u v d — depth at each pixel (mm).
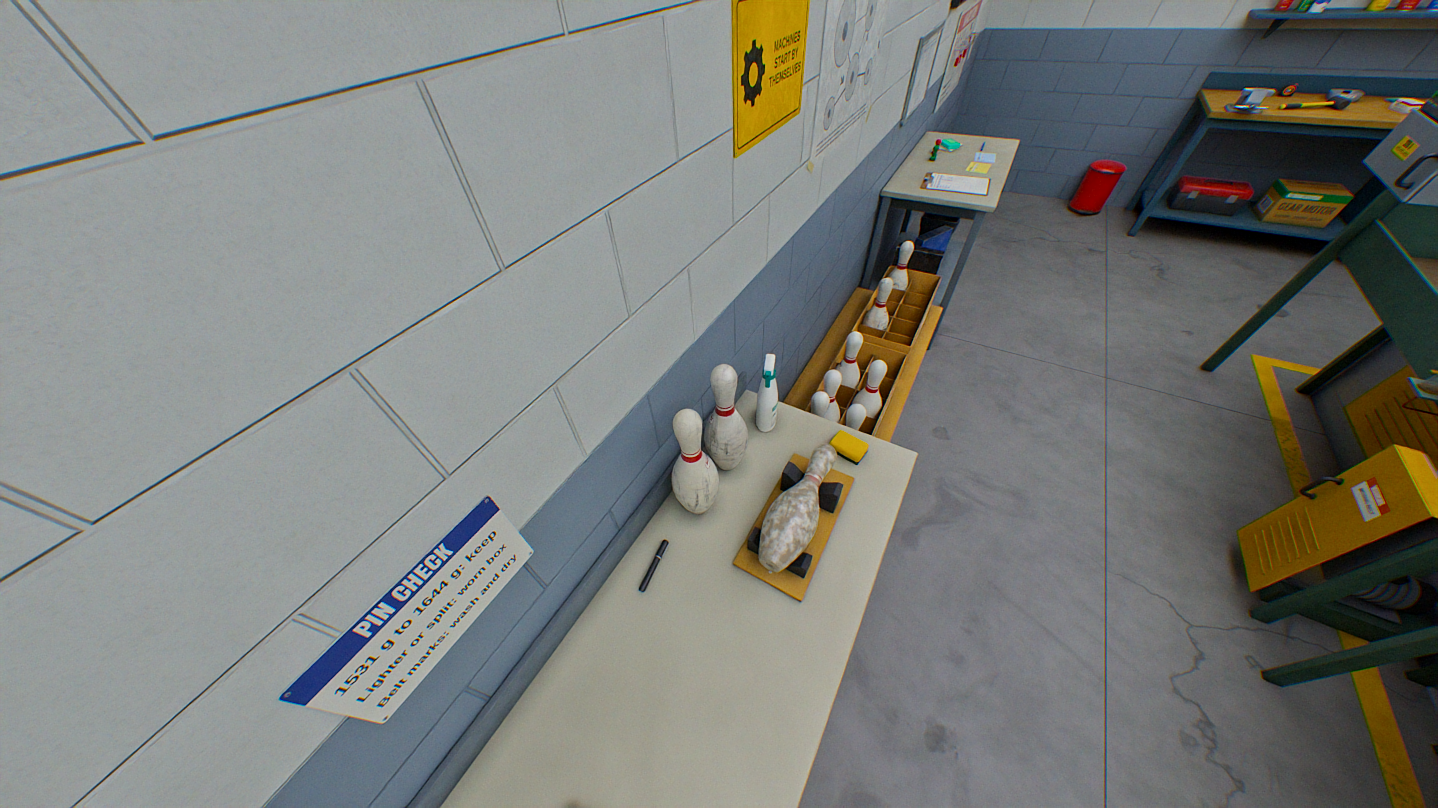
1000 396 2483
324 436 443
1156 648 1606
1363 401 2061
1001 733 1470
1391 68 2801
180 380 342
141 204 298
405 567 580
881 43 1500
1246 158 3349
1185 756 1401
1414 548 1256
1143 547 1857
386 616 573
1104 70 3431
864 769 1431
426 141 430
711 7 714
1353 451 2021
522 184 534
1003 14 3516
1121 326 2818
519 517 742
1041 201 4072
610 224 687
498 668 841
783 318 1630
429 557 600
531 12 473
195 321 338
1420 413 1817
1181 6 3058
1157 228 3609
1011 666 1598
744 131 928
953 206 2184
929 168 2461
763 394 1252
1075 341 2751
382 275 438
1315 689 1495
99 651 356
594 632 988
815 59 1109
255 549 425
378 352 459
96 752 376
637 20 597
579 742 853
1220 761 1388
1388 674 1509
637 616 1005
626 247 738
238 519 405
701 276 992
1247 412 2295
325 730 562
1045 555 1862
